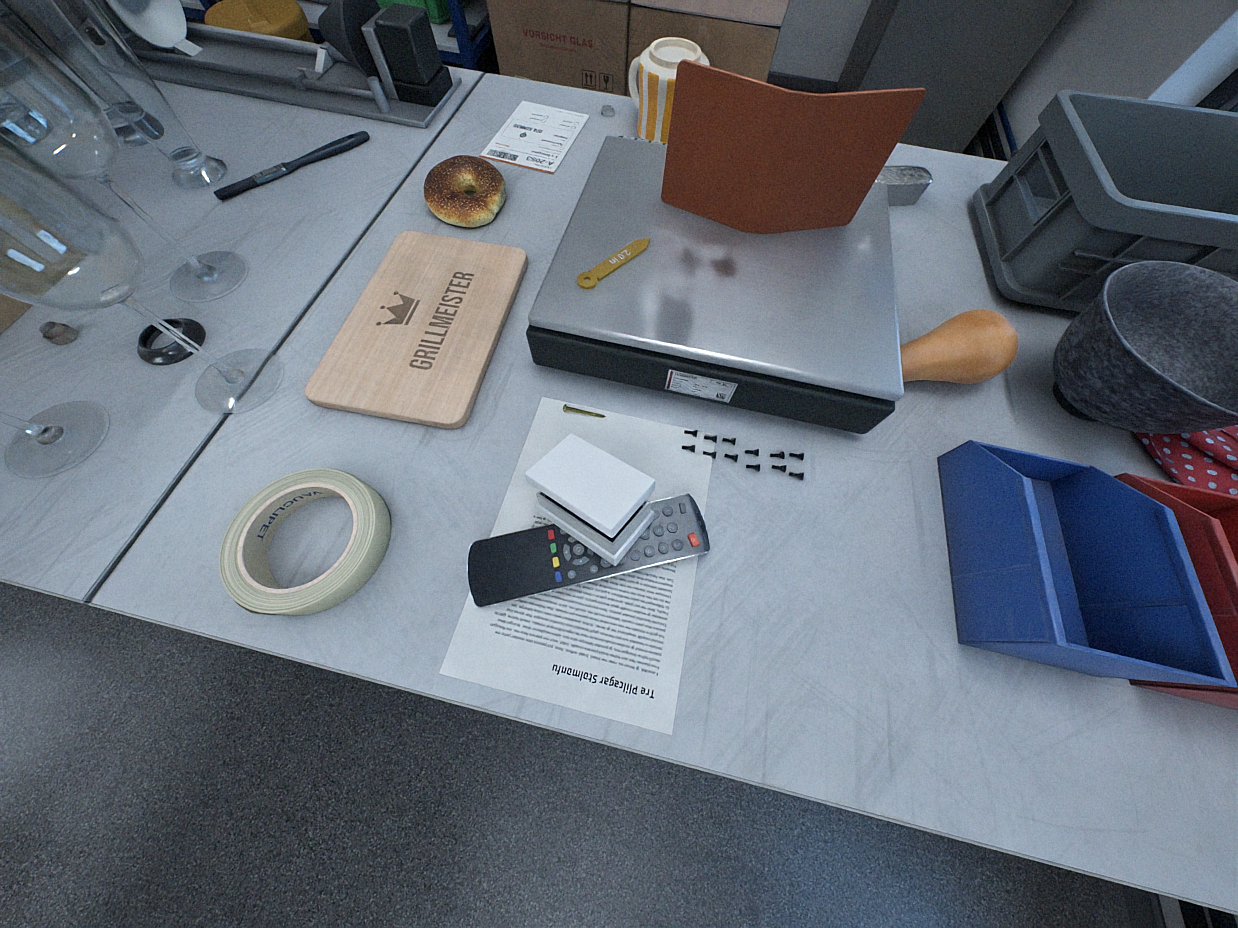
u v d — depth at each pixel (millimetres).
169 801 892
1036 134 452
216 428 358
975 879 890
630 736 273
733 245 380
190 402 366
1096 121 442
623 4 1546
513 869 867
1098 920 870
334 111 565
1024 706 290
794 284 362
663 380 362
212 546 315
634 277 358
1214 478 363
